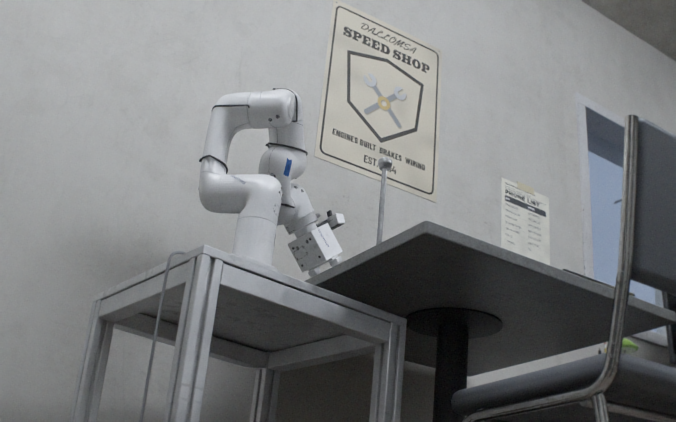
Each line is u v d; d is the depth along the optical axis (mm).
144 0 2047
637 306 1585
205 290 1230
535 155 2678
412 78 2475
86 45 1916
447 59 2596
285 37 2260
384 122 2352
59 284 1699
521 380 1268
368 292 1637
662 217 1192
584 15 3143
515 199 2551
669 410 1263
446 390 1674
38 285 1674
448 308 1674
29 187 1730
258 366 1717
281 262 2018
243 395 1847
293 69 2238
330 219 1872
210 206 1617
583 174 2777
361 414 1998
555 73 2896
